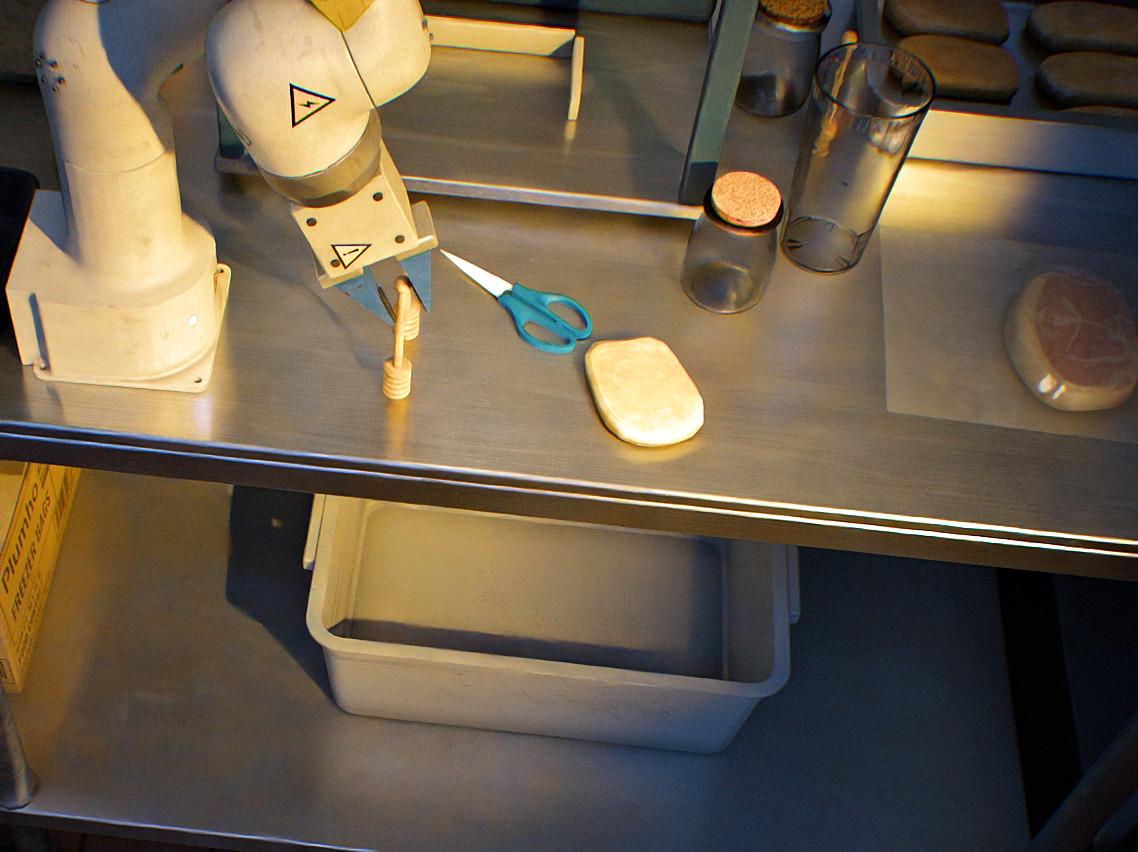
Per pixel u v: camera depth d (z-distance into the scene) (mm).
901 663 1840
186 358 1158
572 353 1191
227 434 1135
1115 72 1368
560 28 1372
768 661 1657
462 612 1854
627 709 1687
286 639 1830
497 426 1147
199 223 1147
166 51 986
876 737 1782
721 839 1704
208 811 1703
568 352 1189
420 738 1762
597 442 1142
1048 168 1318
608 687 1649
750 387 1177
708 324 1213
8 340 1179
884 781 1751
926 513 1115
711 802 1729
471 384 1170
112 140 1005
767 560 1723
